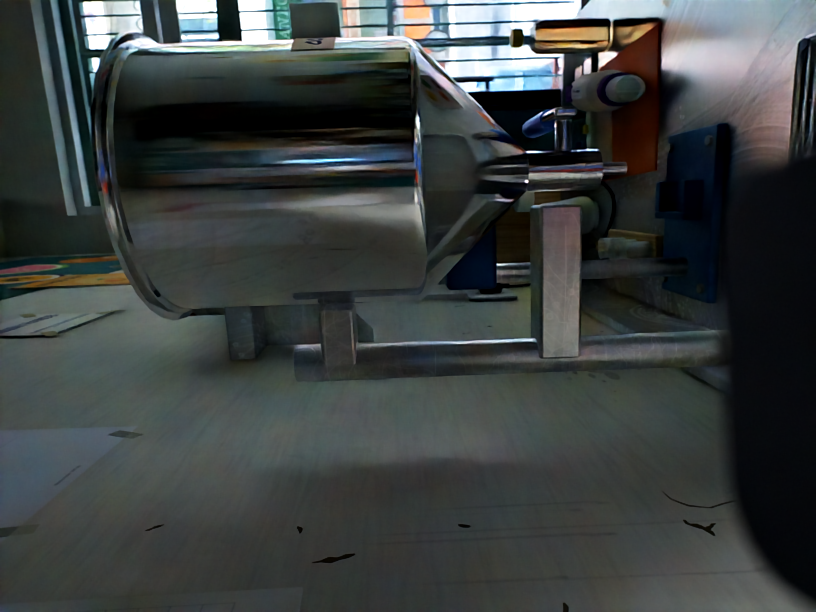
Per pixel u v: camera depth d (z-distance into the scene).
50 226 2.946
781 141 0.646
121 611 0.304
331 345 0.491
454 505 0.408
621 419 0.553
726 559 0.338
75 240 2.964
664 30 0.901
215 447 0.521
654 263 0.839
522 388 0.653
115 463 0.495
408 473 0.459
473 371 0.502
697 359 0.502
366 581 0.330
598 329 0.926
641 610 0.299
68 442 0.539
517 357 0.497
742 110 0.714
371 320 1.058
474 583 0.325
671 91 0.889
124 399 0.663
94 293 1.534
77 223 2.946
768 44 0.659
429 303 1.212
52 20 2.828
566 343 0.493
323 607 0.310
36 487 0.453
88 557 0.362
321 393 0.660
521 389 0.650
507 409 0.590
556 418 0.562
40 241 2.961
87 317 1.158
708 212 0.777
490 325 0.982
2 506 0.425
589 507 0.400
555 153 0.466
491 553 0.352
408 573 0.336
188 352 0.869
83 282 1.738
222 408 0.622
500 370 0.502
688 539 0.359
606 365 0.502
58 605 0.311
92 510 0.419
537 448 0.496
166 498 0.432
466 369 0.499
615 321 0.885
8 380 0.755
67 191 2.948
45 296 1.509
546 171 0.463
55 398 0.675
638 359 0.500
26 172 2.888
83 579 0.340
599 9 1.166
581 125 1.315
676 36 0.865
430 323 1.015
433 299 1.235
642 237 0.989
